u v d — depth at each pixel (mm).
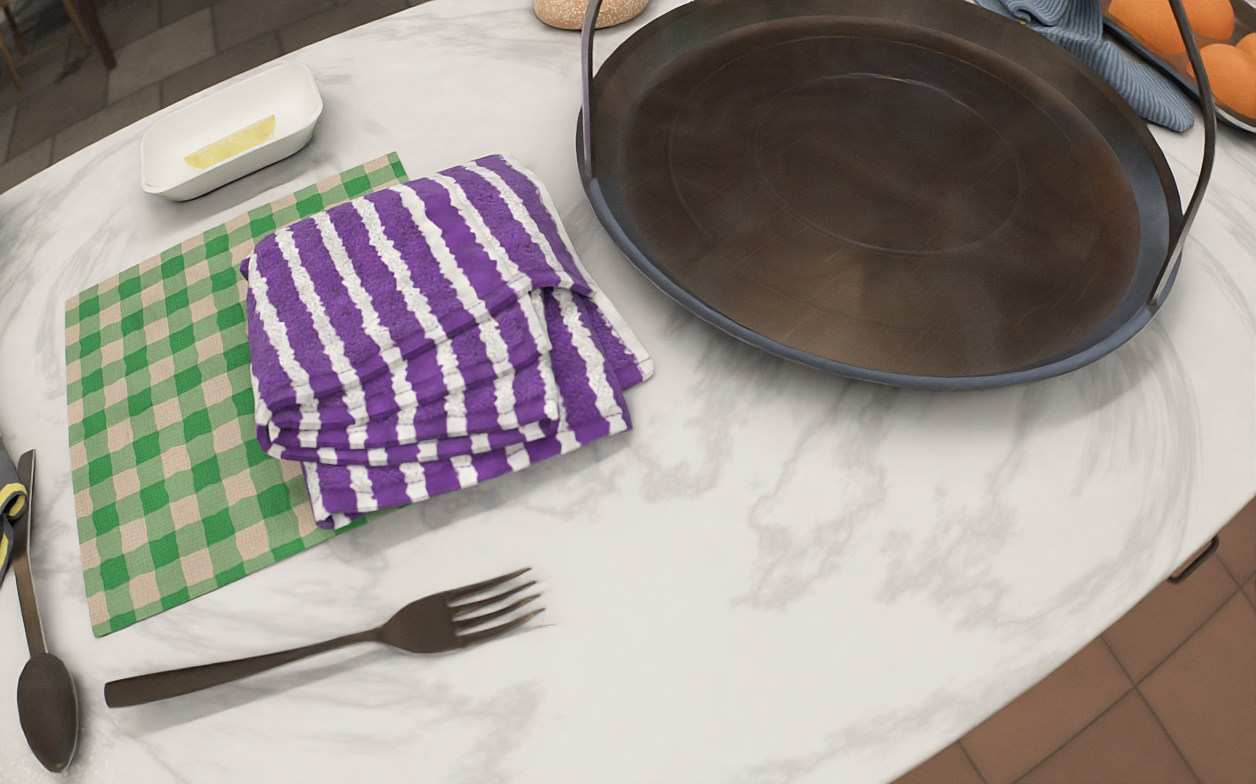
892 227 452
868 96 522
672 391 398
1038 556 341
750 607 336
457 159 501
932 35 567
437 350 381
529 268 398
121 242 477
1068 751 1097
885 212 459
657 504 365
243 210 486
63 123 2170
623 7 569
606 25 574
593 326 417
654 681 319
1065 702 1145
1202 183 328
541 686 318
